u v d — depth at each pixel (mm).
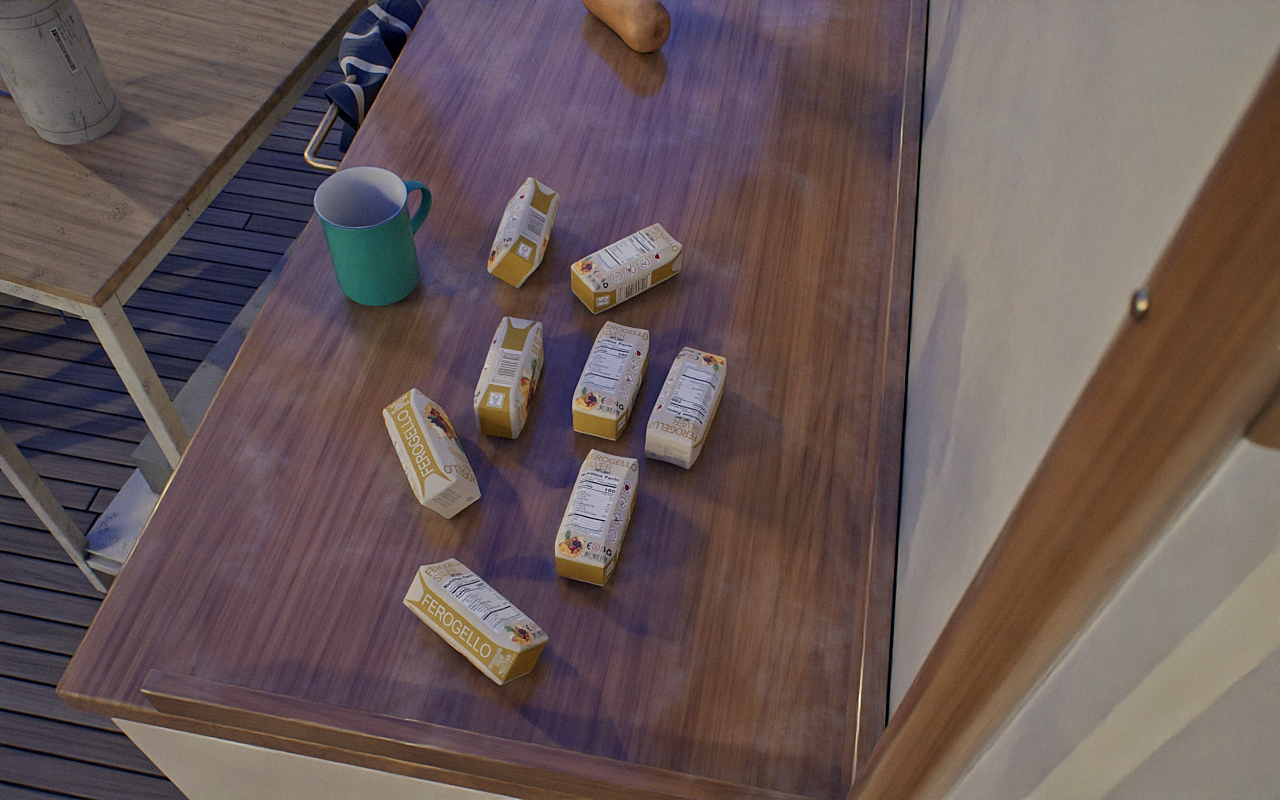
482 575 832
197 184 1163
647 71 1213
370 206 977
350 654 790
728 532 863
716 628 813
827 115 1178
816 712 777
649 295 1012
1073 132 513
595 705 774
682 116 1168
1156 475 206
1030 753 419
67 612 1780
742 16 1282
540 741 757
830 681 791
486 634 750
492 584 828
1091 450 213
